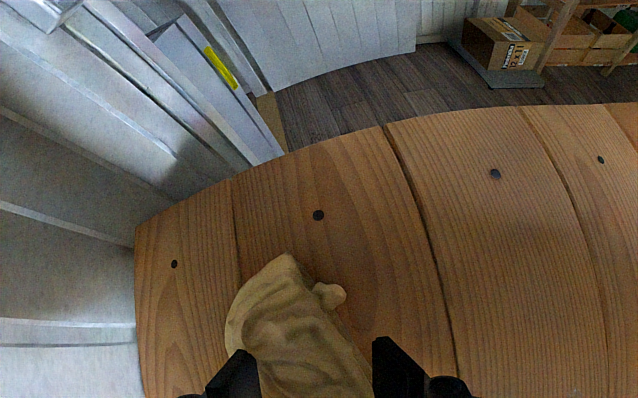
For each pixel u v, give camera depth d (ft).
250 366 0.313
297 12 2.435
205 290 0.564
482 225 0.366
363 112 3.461
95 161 0.606
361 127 3.440
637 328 0.175
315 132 3.728
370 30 2.797
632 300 0.189
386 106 3.325
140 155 0.792
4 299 0.303
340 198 0.476
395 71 3.332
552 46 1.418
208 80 1.937
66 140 0.476
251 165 1.951
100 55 0.544
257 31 2.731
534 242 0.319
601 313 0.230
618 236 0.215
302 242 0.492
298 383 0.319
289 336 0.286
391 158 0.447
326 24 2.702
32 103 0.332
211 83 1.987
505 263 0.342
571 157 0.275
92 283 0.552
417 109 3.121
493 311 0.342
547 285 0.300
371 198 0.453
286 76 3.825
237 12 2.292
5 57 0.208
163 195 0.919
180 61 1.568
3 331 0.297
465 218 0.381
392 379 0.233
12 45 0.217
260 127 2.947
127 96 0.714
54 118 0.417
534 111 0.314
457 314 0.368
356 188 0.466
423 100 3.093
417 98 3.135
